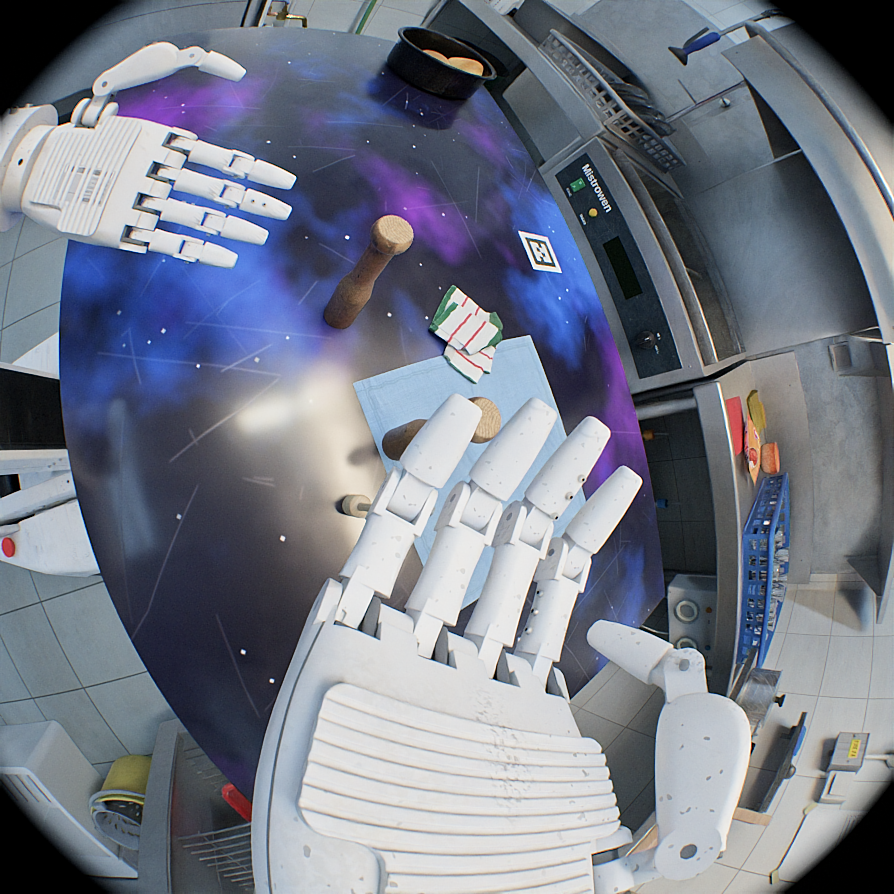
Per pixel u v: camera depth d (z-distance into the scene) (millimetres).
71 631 551
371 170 363
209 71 79
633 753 695
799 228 599
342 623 71
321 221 326
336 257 333
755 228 744
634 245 645
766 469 851
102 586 648
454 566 95
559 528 452
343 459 322
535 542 112
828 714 367
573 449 105
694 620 821
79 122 52
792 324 765
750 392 903
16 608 433
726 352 1011
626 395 574
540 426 99
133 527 217
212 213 149
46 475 398
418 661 71
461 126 463
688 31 426
